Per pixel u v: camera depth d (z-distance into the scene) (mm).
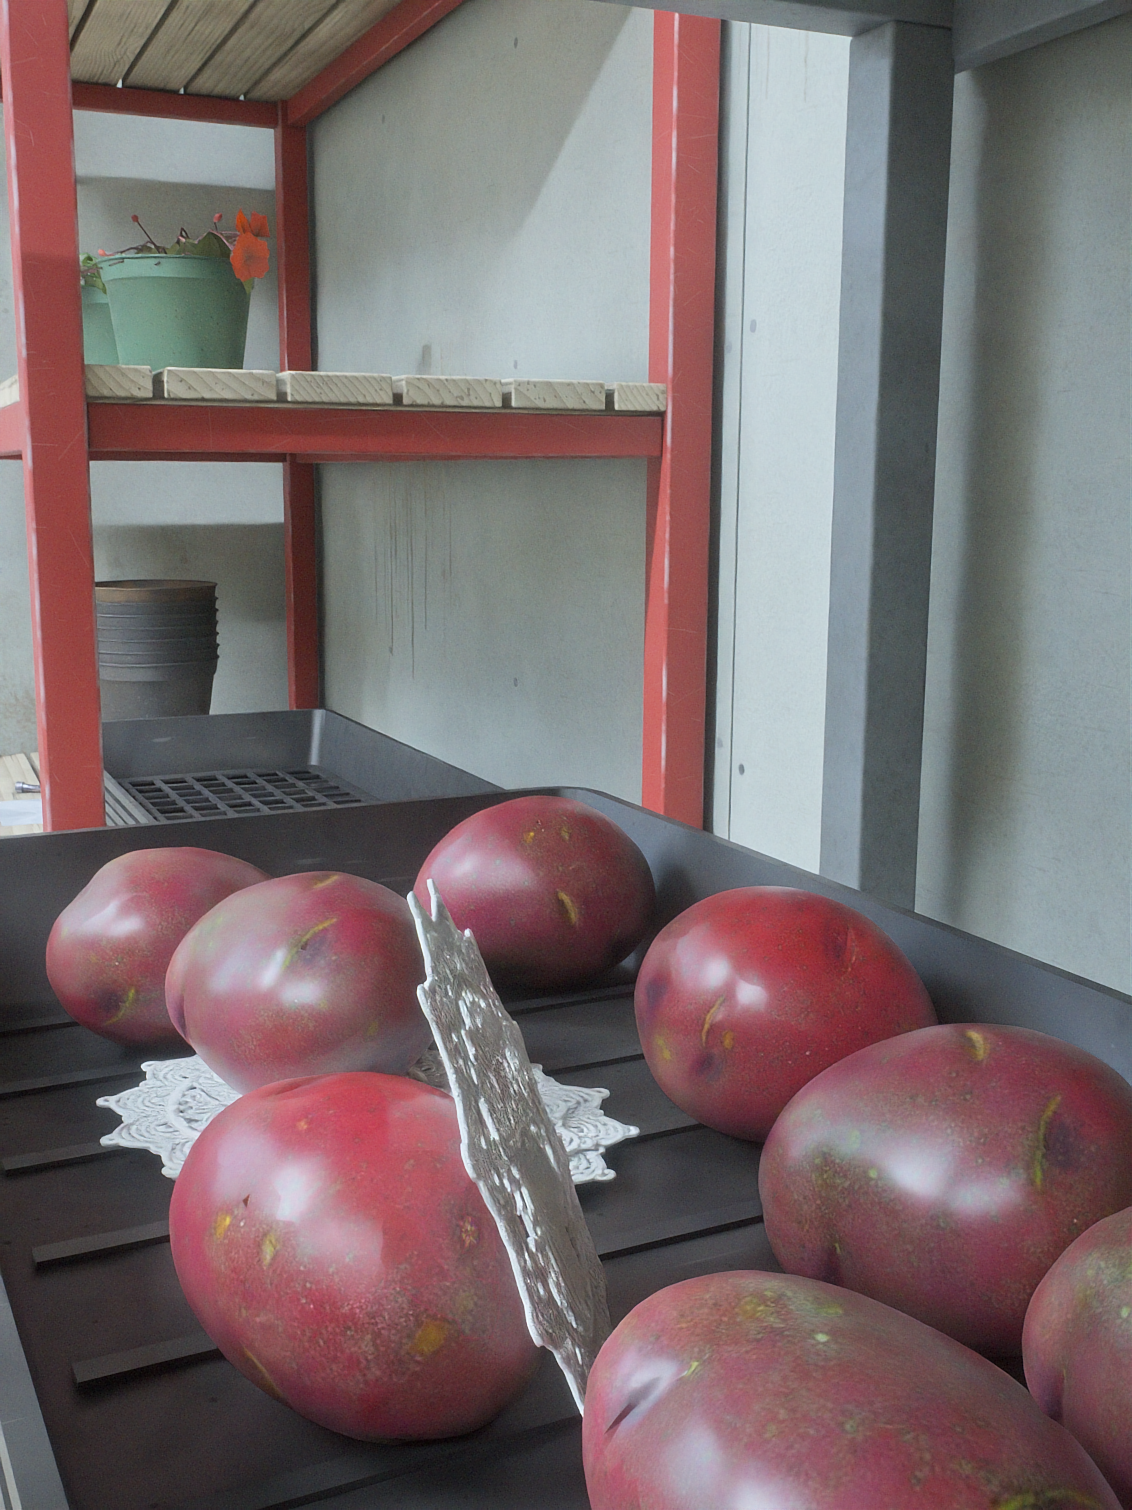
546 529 1394
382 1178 288
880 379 801
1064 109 769
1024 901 835
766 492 1048
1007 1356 332
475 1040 304
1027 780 826
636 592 1237
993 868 857
